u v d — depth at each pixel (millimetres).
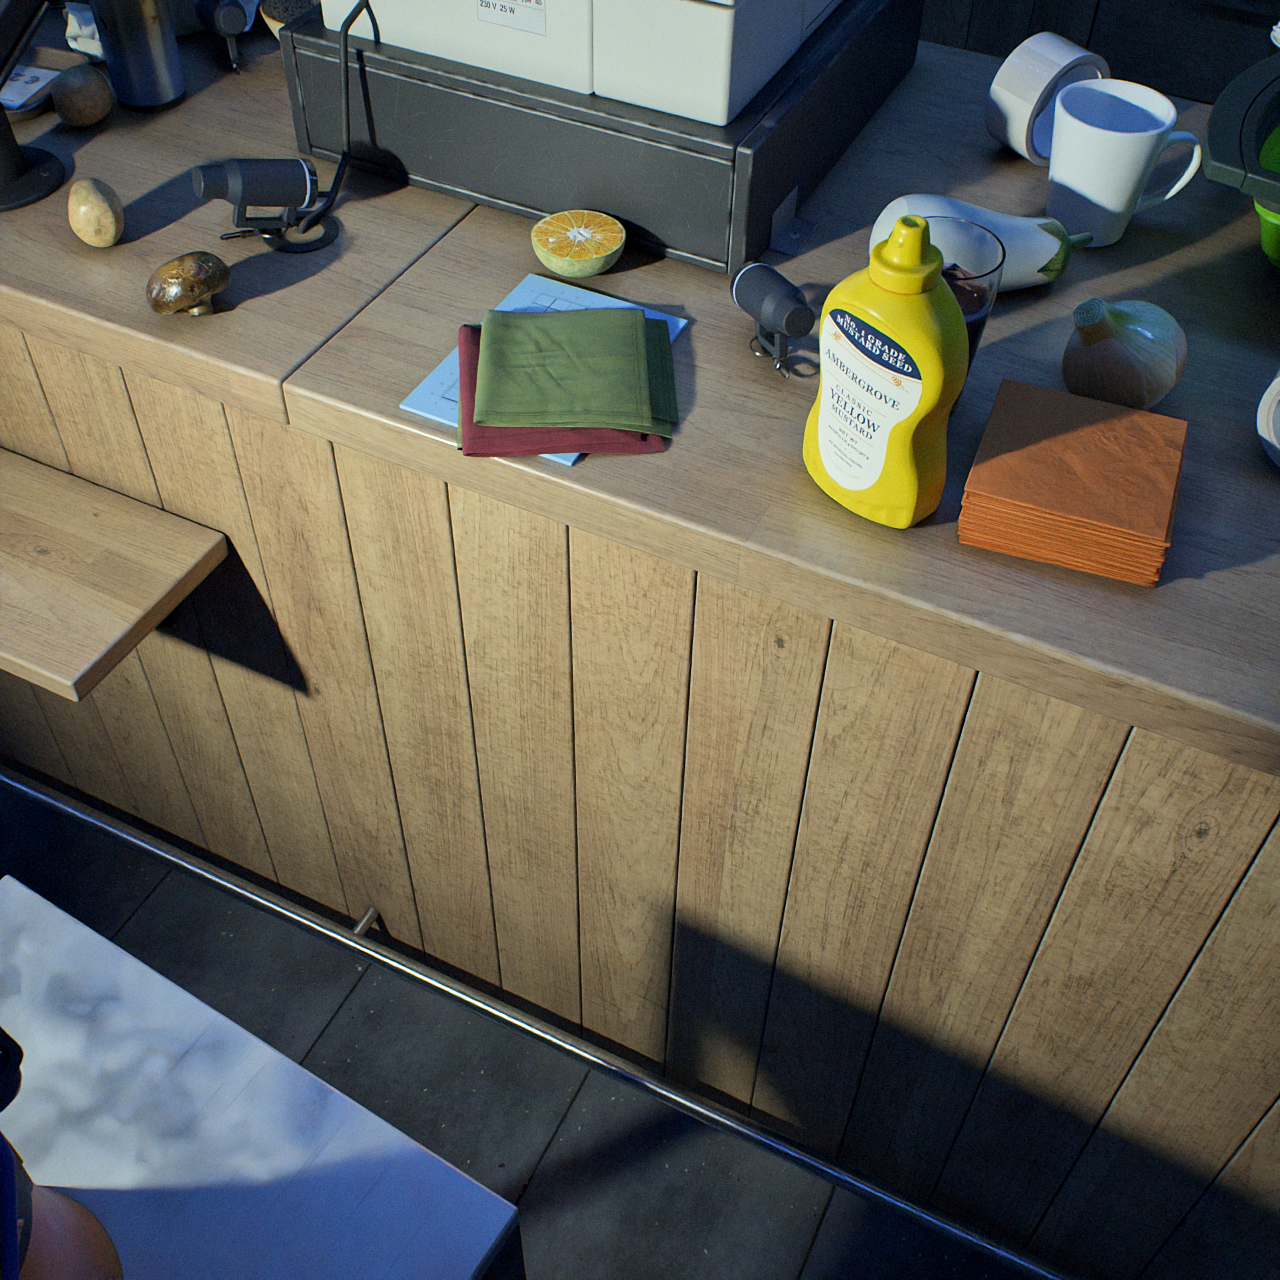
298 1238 699
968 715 927
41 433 1210
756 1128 1380
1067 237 1038
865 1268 1466
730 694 1023
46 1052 763
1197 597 845
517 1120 1567
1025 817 967
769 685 997
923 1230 1494
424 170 1135
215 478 1137
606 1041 1508
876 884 1096
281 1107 745
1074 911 1009
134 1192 713
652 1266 1463
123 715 1511
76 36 1304
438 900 1464
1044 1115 1208
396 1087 1591
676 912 1264
